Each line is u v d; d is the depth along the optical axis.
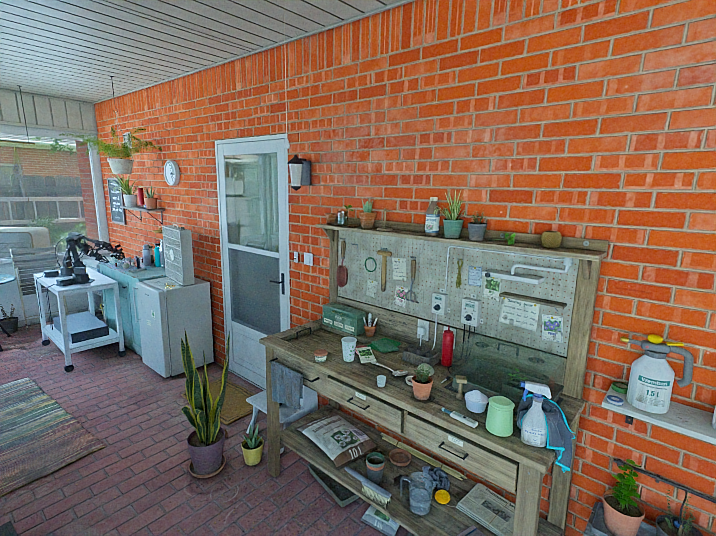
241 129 3.146
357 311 2.419
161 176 4.166
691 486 1.570
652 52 1.463
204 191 3.646
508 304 1.889
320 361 2.021
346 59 2.368
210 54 2.999
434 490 2.061
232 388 3.471
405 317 2.284
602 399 1.722
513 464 1.397
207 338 3.824
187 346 2.289
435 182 2.095
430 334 2.188
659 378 1.447
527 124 1.766
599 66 1.569
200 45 2.803
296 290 2.977
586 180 1.646
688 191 1.452
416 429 1.655
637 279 1.582
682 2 1.400
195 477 2.451
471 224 1.855
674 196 1.476
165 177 4.013
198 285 3.673
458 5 1.894
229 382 3.572
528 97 1.747
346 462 2.238
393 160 2.250
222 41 2.698
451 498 2.014
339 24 2.343
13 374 3.712
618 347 1.658
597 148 1.607
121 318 4.012
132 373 3.740
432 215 1.997
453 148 2.003
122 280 4.058
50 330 4.181
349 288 2.560
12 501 2.281
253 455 2.527
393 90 2.186
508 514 1.895
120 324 4.014
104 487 2.374
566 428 1.460
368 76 2.282
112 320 4.451
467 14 1.871
